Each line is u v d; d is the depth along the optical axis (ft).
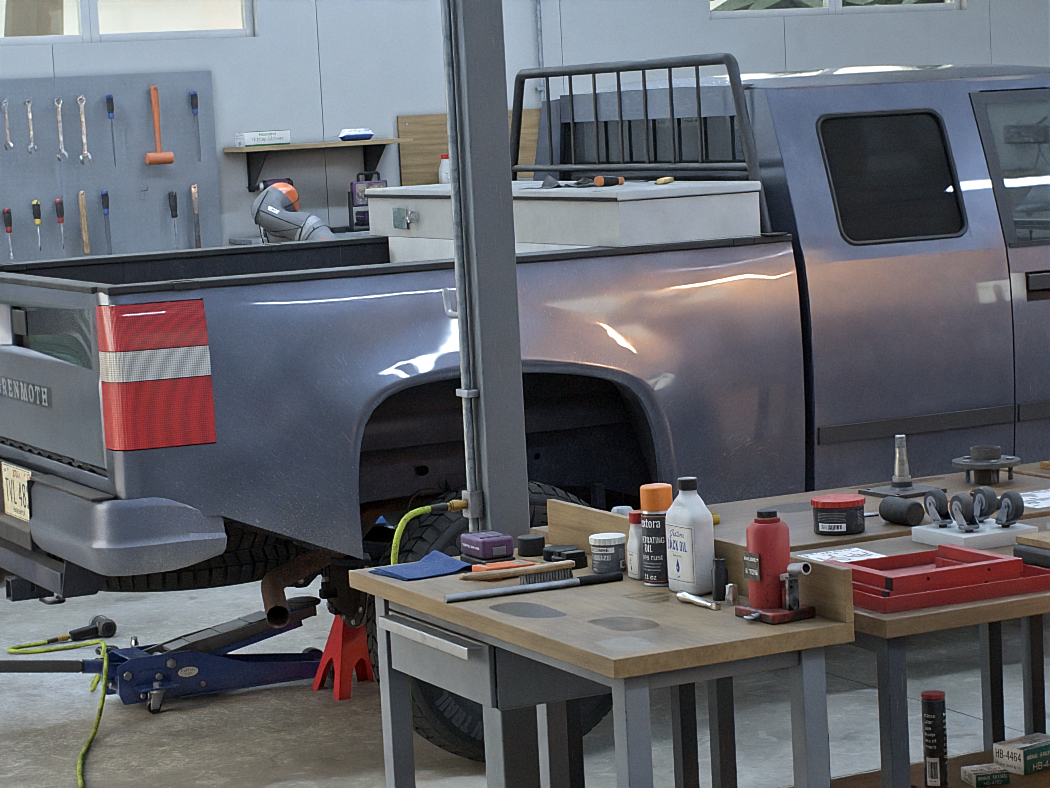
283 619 24.041
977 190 26.838
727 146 31.686
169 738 26.568
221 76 38.842
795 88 26.294
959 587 16.579
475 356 19.690
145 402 23.036
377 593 18.522
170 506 23.153
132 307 23.023
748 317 25.484
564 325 24.610
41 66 37.655
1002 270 26.781
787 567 16.228
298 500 23.598
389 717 18.880
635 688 15.676
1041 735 21.043
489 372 19.636
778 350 25.641
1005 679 27.236
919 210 33.717
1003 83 27.370
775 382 25.650
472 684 17.609
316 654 29.325
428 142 40.297
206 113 38.708
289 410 23.482
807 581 16.489
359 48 39.764
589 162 41.597
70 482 24.147
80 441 23.938
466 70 19.391
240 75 38.969
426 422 25.028
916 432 26.410
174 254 28.705
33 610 34.107
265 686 28.778
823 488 26.054
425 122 40.252
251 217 39.197
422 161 40.275
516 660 17.416
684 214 25.202
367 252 29.738
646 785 15.755
